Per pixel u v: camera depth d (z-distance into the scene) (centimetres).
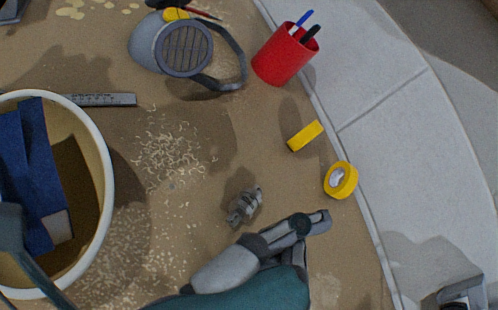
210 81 37.6
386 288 42.8
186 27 28.6
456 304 28.4
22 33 22.8
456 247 33.7
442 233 35.8
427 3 31.9
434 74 34.4
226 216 31.6
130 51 32.8
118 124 28.3
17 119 12.2
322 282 35.2
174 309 11.3
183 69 31.3
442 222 35.8
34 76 22.9
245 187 35.0
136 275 22.7
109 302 19.9
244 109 41.3
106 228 17.5
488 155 29.1
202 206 30.4
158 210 27.1
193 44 30.0
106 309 19.3
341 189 39.9
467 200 32.3
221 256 14.6
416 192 39.4
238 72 44.6
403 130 40.3
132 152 28.0
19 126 12.3
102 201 19.1
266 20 60.9
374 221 46.0
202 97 37.5
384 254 44.5
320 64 51.3
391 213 43.2
